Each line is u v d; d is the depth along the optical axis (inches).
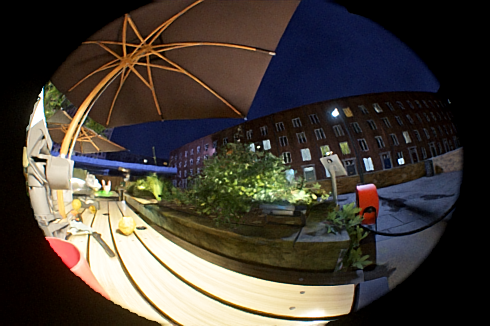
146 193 79.55
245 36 16.35
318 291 2.16
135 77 27.71
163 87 36.42
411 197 41.57
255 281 4.38
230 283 4.20
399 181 106.50
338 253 11.14
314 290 2.37
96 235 5.07
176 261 6.38
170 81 34.78
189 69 31.46
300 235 16.81
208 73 33.03
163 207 47.16
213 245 24.04
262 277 11.89
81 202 12.33
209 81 37.39
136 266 3.91
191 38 17.03
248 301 2.30
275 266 15.54
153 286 2.33
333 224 16.74
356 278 4.80
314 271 11.58
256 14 7.70
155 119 50.18
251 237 18.94
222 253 22.23
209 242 24.84
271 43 17.64
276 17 7.92
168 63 27.35
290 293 2.64
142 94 36.13
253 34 15.30
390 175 119.93
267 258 16.93
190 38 16.98
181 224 31.85
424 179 57.41
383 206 56.58
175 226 33.69
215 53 23.73
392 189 93.10
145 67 25.54
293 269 13.66
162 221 39.44
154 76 30.71
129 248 6.27
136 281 2.14
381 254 13.45
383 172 129.14
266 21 9.93
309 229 18.68
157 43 17.41
